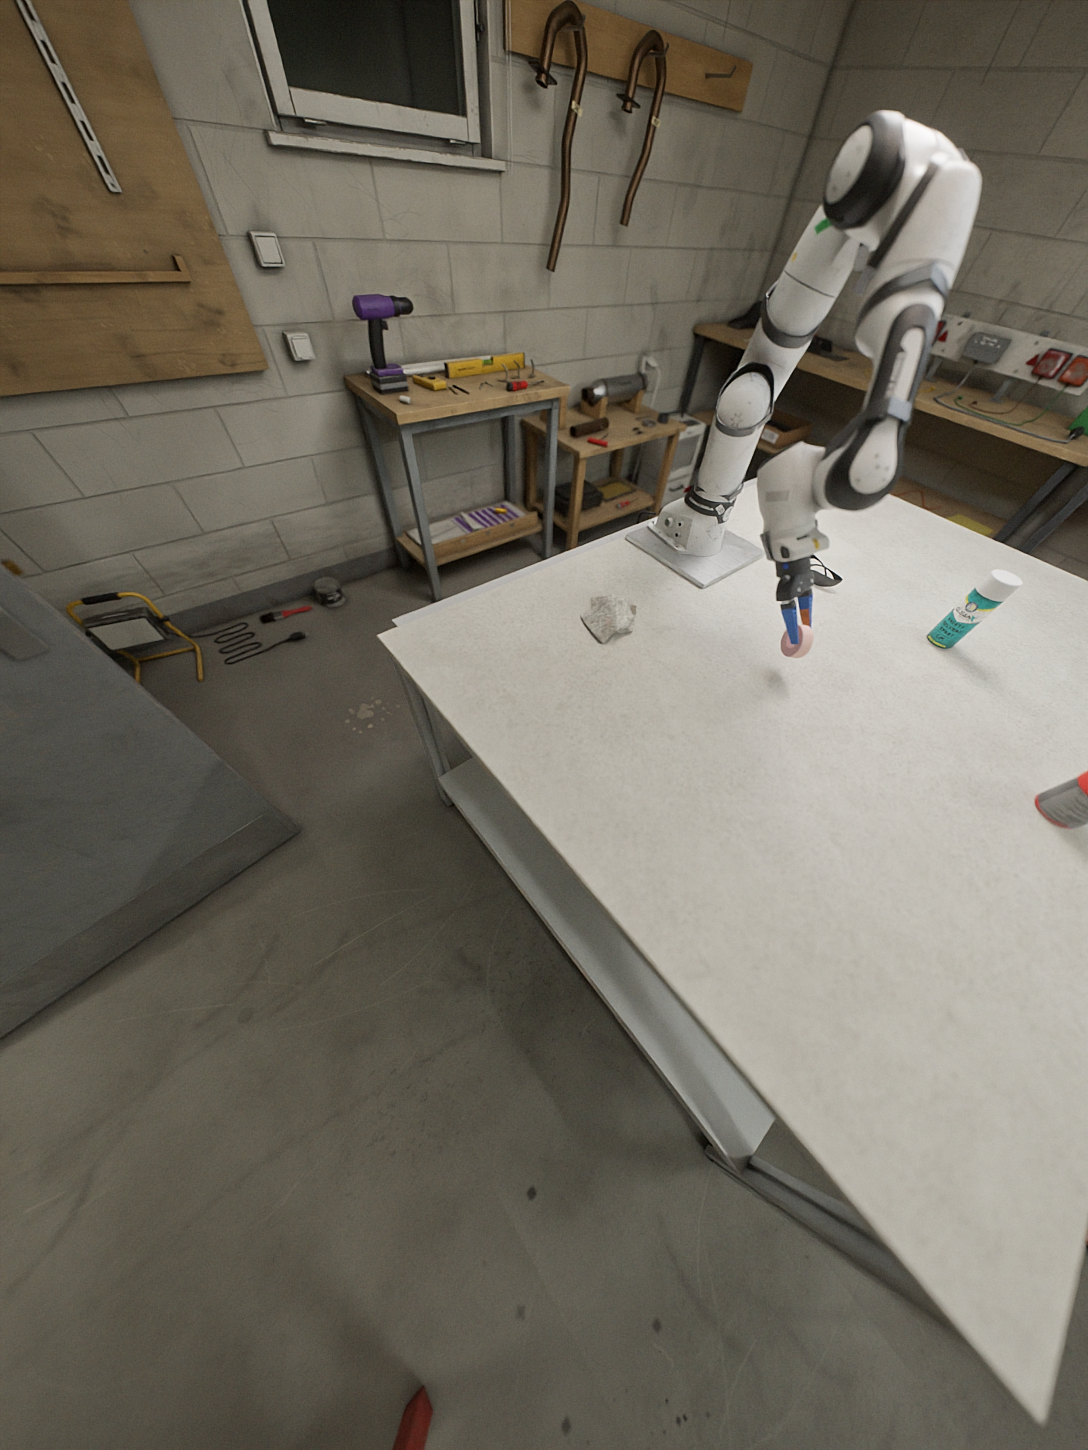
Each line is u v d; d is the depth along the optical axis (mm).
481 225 1620
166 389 1391
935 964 602
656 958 575
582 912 1131
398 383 1569
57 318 1155
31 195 1025
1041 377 1909
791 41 1873
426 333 1733
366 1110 1038
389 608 2134
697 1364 858
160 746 918
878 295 613
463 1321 864
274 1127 1006
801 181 2315
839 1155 473
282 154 1236
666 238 2093
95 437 1363
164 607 1783
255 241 1287
